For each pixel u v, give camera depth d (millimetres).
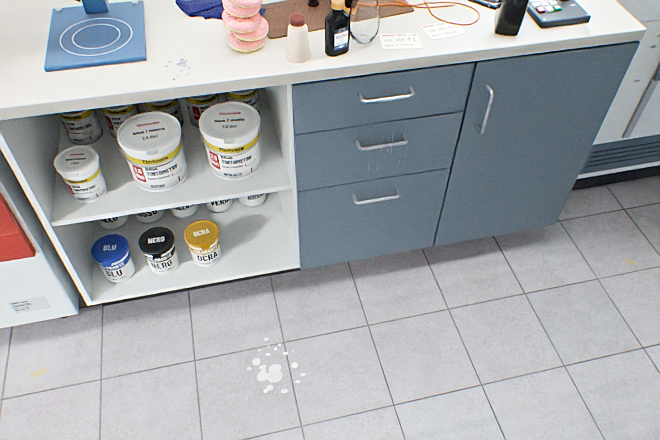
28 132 1575
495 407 1832
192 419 1785
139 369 1891
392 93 1542
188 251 2065
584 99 1734
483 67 1550
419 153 1737
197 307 2051
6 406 1799
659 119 2232
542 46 1545
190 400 1825
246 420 1787
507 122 1729
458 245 2264
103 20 1530
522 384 1885
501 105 1670
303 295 2095
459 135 1726
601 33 1568
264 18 1466
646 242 2296
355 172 1732
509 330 2018
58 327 1986
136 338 1965
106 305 2046
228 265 2028
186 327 1998
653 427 1800
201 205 2213
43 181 1631
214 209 2173
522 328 2024
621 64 1663
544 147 1854
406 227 1994
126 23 1522
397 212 1921
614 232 2327
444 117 1652
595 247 2273
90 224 2079
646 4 1801
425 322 2031
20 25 1531
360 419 1796
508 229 2153
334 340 1977
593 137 1876
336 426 1780
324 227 1889
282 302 2073
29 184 1512
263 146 1868
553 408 1834
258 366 1907
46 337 1960
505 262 2214
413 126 1649
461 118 1671
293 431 1767
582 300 2107
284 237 2118
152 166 1642
